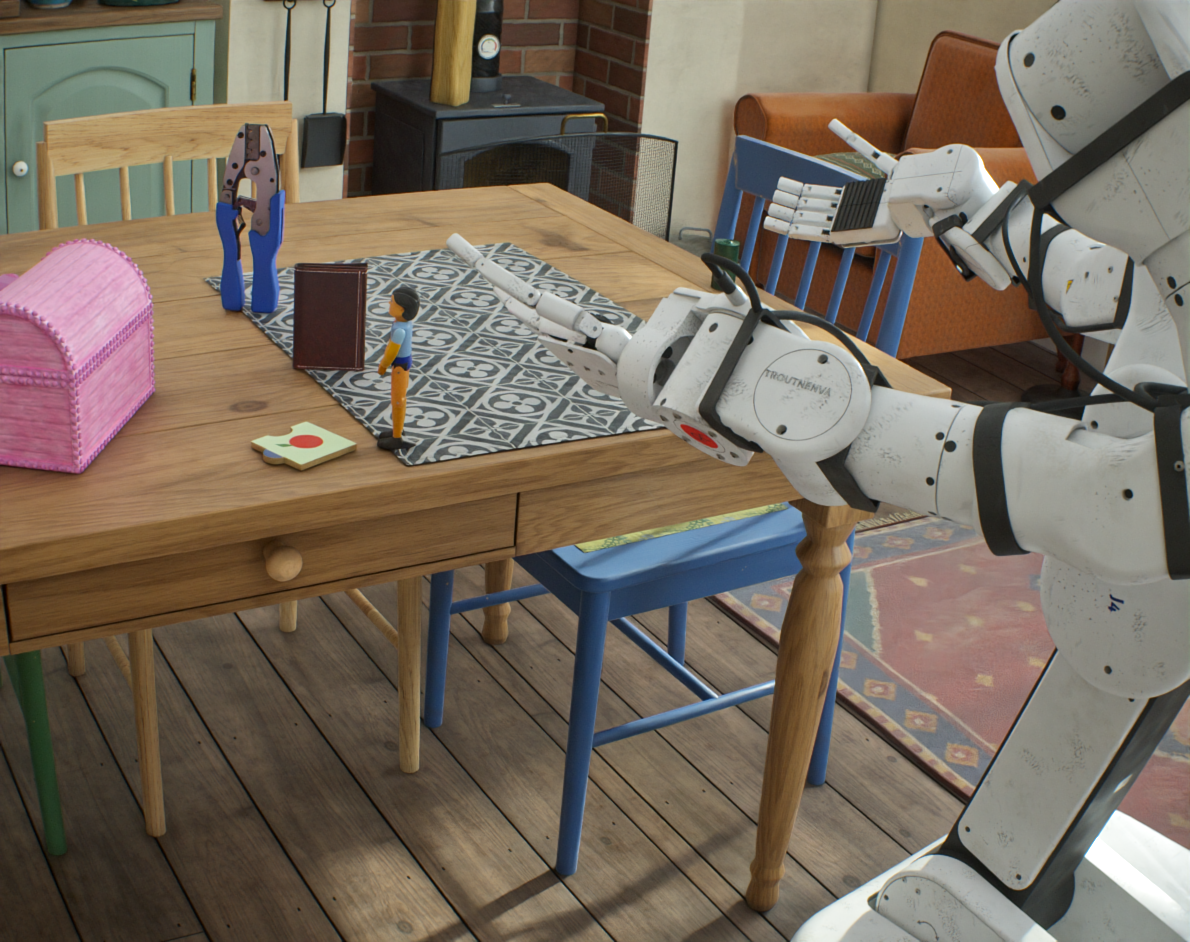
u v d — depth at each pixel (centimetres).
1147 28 82.4
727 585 196.9
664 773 224.7
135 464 132.3
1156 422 84.1
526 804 215.2
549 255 198.6
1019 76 91.1
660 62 385.9
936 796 223.3
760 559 198.2
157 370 152.7
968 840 136.4
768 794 189.2
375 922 189.2
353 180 392.6
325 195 353.7
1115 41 84.9
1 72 291.0
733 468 162.5
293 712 231.0
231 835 202.2
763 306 103.2
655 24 380.4
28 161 302.1
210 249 191.7
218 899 189.8
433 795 215.2
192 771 214.5
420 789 216.3
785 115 388.3
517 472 140.0
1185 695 125.3
